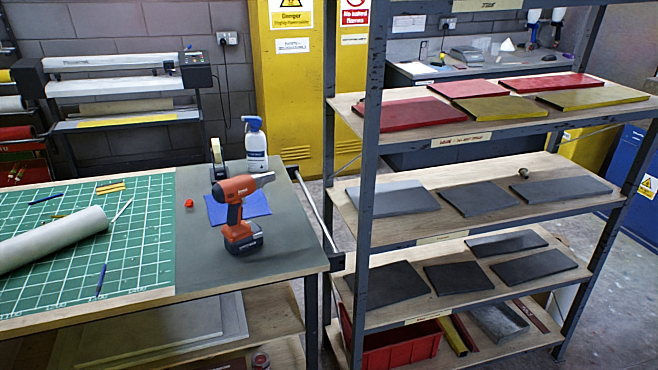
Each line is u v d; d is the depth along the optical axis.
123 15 2.958
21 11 2.789
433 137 1.196
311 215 3.123
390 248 1.369
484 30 3.855
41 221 1.491
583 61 1.709
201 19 3.112
